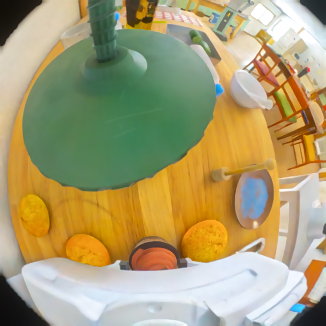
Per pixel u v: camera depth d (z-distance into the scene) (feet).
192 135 0.250
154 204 0.561
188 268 0.277
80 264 0.221
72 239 0.374
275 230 0.707
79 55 0.228
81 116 0.206
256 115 0.850
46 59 0.521
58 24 0.384
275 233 0.703
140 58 0.258
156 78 0.260
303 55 5.048
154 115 0.240
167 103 0.252
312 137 7.564
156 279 0.220
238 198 0.620
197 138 0.252
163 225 0.550
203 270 0.252
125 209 0.527
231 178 0.677
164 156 0.230
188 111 0.260
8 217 0.258
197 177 0.631
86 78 0.206
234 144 0.726
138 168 0.216
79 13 0.590
